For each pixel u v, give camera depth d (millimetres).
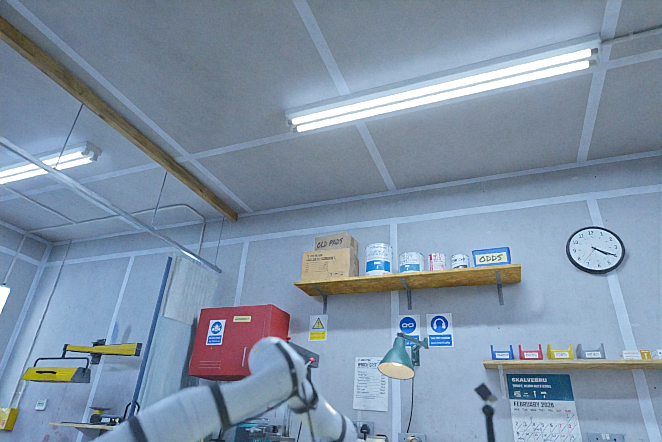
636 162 2500
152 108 2422
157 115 2474
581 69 1997
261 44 1979
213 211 3516
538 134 2426
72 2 1840
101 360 3379
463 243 2678
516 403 2180
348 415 2473
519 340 2310
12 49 2094
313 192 3148
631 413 1992
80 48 2064
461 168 2766
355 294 2802
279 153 2737
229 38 1960
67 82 2193
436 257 2491
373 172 2867
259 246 3293
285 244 3206
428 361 2440
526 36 1857
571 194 2560
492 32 1850
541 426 2097
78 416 3216
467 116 2328
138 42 2011
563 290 2339
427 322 2539
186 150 2768
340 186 3051
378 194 3090
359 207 3102
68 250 4185
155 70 2162
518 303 2397
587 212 2477
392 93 2146
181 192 3265
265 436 1971
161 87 2268
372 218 3018
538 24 1802
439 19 1808
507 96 2179
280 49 1998
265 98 2296
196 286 3011
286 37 1936
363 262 2887
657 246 2262
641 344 2097
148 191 3281
